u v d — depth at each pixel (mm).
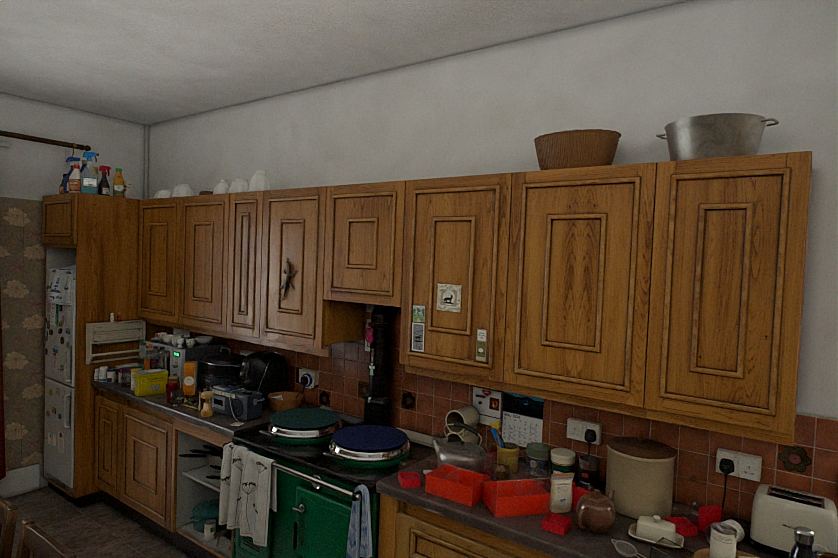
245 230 3331
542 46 2548
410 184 2577
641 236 1960
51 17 2557
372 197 2720
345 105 3303
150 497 3467
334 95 3357
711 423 1877
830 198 1916
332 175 3373
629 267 1987
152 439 3446
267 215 3204
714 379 1827
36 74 3412
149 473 3472
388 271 2662
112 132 4462
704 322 1843
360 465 2470
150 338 4222
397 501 2278
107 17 2534
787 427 1706
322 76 3248
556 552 1831
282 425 2780
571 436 2436
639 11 2279
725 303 1806
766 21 2024
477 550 2042
